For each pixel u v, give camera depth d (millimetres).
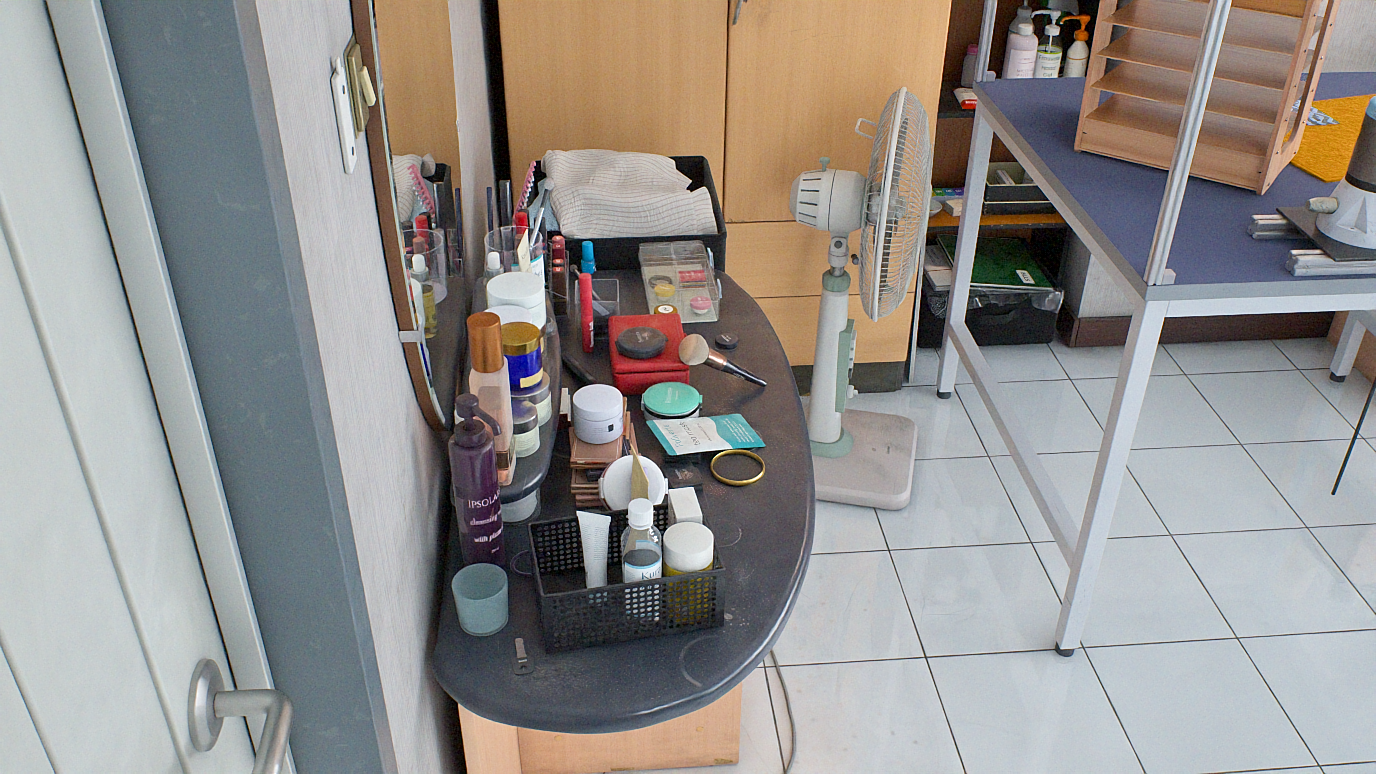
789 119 2548
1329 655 2239
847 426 2765
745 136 2561
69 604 639
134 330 734
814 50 2471
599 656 1251
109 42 645
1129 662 2223
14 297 591
